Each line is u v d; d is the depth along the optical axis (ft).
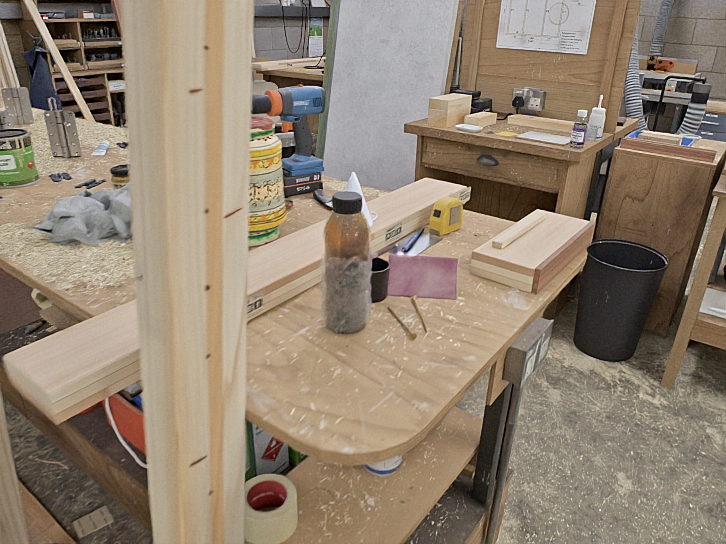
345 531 3.432
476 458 4.512
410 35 9.032
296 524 3.444
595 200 12.963
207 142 1.649
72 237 3.391
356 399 2.165
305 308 2.809
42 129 6.582
